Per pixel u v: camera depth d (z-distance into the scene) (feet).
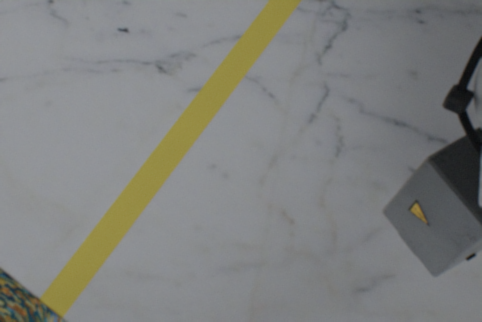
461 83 1.309
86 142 2.027
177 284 1.903
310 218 1.969
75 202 1.970
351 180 2.007
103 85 2.086
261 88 2.093
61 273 1.905
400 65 2.127
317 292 1.904
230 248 1.937
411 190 1.475
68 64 2.105
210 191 1.988
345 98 2.088
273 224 1.962
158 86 2.088
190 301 1.889
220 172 2.007
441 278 1.923
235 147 2.032
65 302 1.881
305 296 1.900
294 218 1.968
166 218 1.961
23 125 2.040
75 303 1.881
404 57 2.136
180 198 1.980
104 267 1.913
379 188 2.001
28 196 1.973
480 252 1.948
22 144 2.021
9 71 2.094
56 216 1.956
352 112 2.075
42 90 2.076
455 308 1.898
